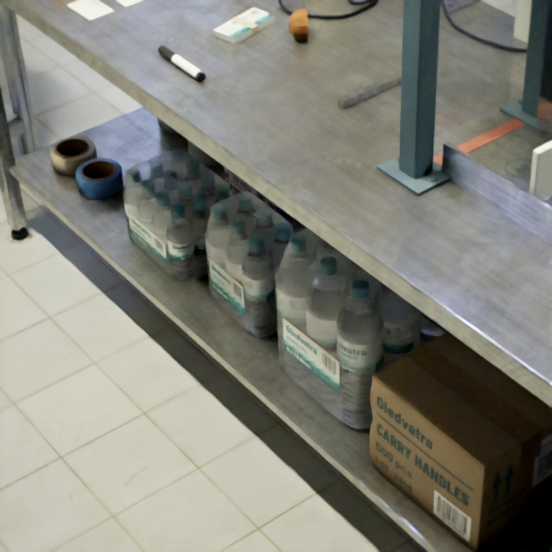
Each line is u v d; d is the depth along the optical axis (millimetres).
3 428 2815
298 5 2562
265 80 2341
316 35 2464
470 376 2243
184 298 2786
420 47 1924
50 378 2932
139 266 2879
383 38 2444
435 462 2194
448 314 1833
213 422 2804
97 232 2984
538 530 2257
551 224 1917
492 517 2184
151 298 2808
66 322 3082
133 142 3273
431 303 1856
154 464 2715
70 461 2731
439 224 1985
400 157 2076
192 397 2866
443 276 1887
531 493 2229
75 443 2771
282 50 2424
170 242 2766
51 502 2644
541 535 2248
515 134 2171
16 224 3307
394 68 2356
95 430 2799
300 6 2558
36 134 3590
